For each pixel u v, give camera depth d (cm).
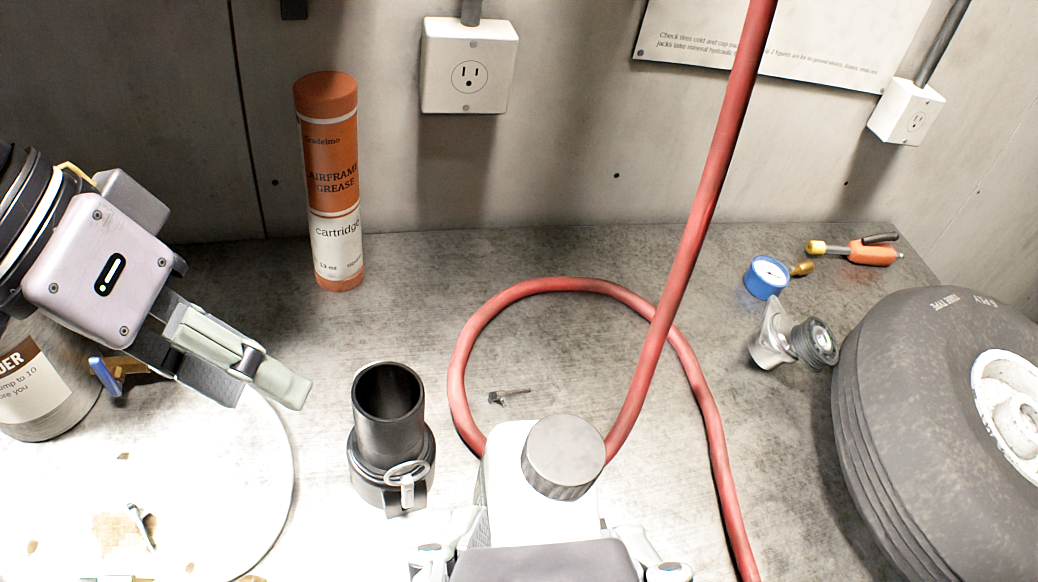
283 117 53.6
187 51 45.6
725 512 48.0
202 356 24.8
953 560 37.2
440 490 47.1
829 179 78.6
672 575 15.7
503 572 8.7
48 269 17.8
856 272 78.0
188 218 59.3
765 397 59.3
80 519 38.4
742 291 70.7
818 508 50.5
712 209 40.3
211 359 25.2
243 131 53.5
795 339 58.0
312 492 44.9
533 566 8.9
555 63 56.2
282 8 44.5
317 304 58.7
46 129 46.2
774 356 59.1
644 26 54.3
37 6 37.5
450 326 59.6
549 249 70.2
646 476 50.9
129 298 20.8
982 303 55.8
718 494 50.5
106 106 46.8
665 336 47.7
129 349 27.0
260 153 55.9
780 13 55.6
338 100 44.0
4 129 44.4
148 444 44.5
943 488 39.3
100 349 49.8
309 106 43.7
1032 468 44.6
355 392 37.3
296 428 48.7
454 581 8.5
